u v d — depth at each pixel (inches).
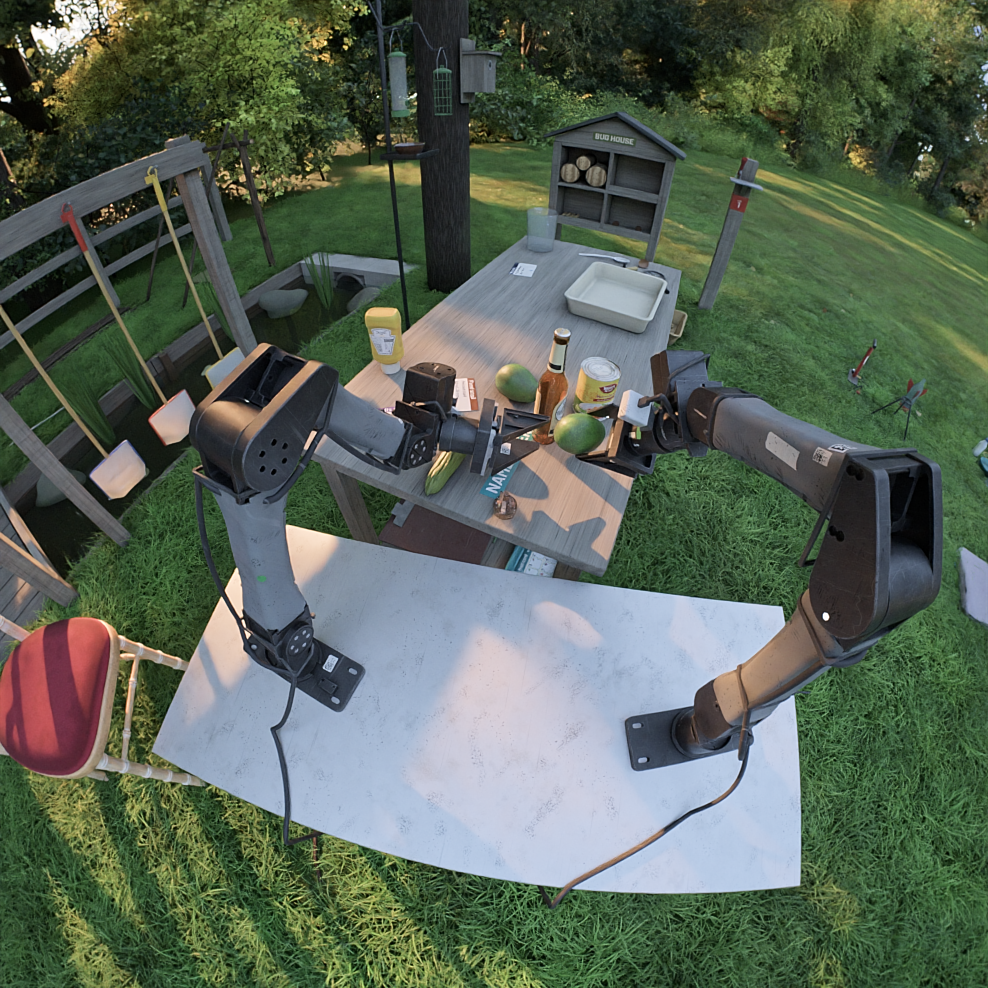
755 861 13.88
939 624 44.65
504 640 22.62
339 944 26.28
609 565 55.64
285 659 17.65
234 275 121.38
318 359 86.84
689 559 55.84
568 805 16.83
